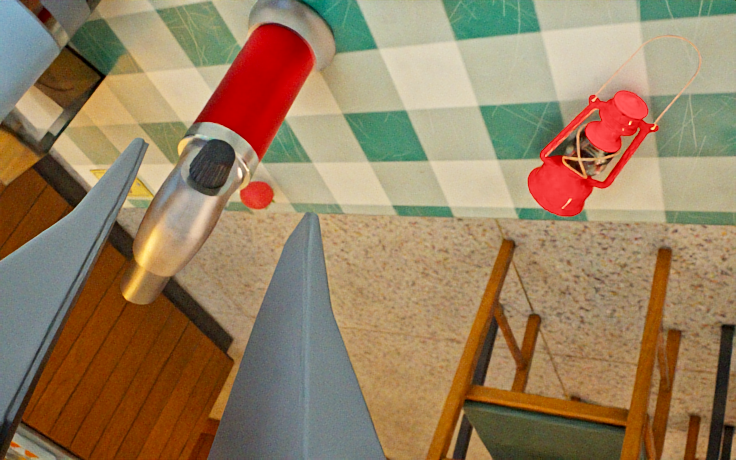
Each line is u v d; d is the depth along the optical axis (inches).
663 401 69.18
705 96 13.58
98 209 5.10
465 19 14.05
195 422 110.83
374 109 17.04
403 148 17.84
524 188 17.52
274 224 84.33
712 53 12.78
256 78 14.22
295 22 15.02
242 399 6.04
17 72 14.68
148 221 12.88
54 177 89.83
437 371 102.82
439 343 95.17
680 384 82.33
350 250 83.20
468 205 18.83
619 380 86.47
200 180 12.03
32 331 4.22
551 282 74.37
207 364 112.62
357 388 5.24
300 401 4.92
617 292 71.83
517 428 61.30
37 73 15.36
